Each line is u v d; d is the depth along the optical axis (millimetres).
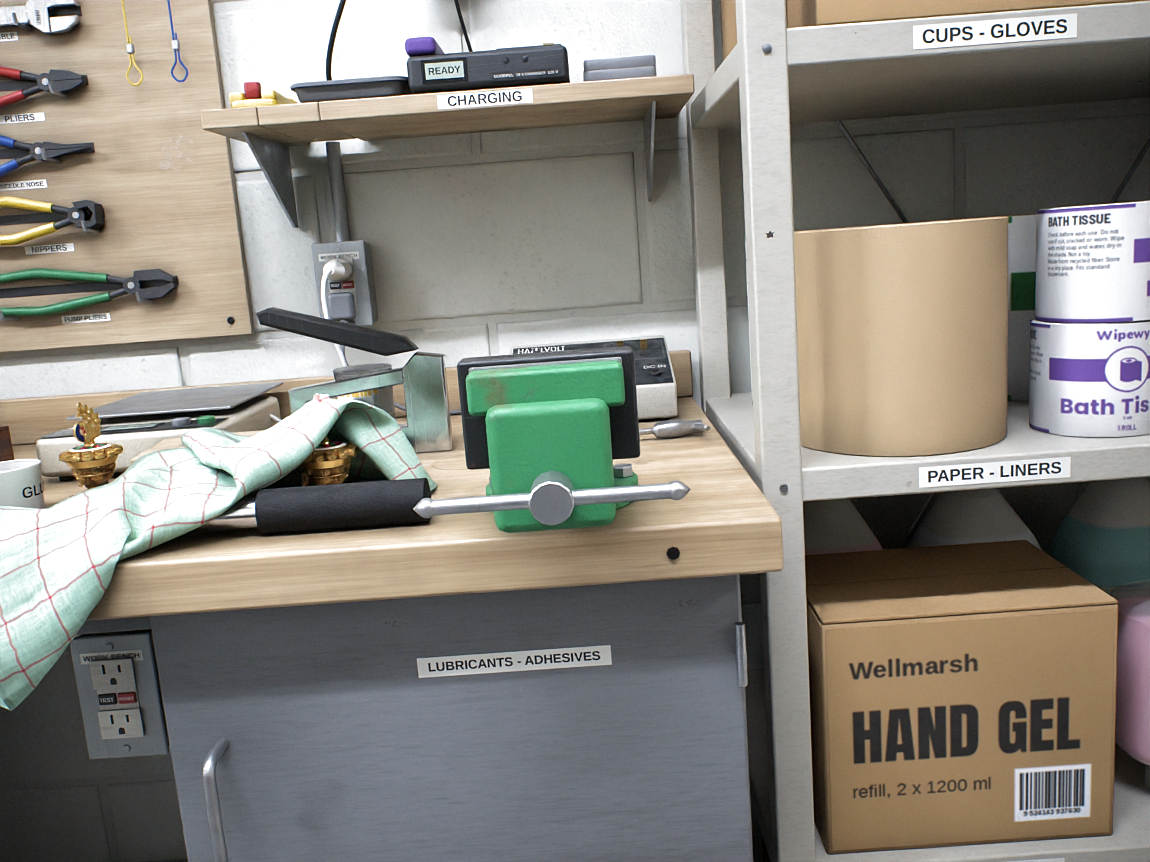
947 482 865
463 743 789
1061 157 1272
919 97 1067
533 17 1239
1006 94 1097
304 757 791
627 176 1273
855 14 804
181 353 1316
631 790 797
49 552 730
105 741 820
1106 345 879
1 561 732
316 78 1251
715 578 766
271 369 1317
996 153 1271
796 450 858
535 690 782
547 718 786
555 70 1053
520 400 647
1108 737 927
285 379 1294
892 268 850
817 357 907
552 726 787
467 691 782
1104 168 1274
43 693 1395
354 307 1240
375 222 1283
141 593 730
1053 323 909
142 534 731
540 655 776
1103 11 797
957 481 865
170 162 1252
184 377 1322
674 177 1275
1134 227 858
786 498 865
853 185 1277
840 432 900
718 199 1225
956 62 845
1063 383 905
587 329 1308
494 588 730
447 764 793
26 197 1259
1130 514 1174
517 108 1071
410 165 1274
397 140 1265
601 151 1272
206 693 781
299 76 1250
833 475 864
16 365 1313
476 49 1246
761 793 1062
